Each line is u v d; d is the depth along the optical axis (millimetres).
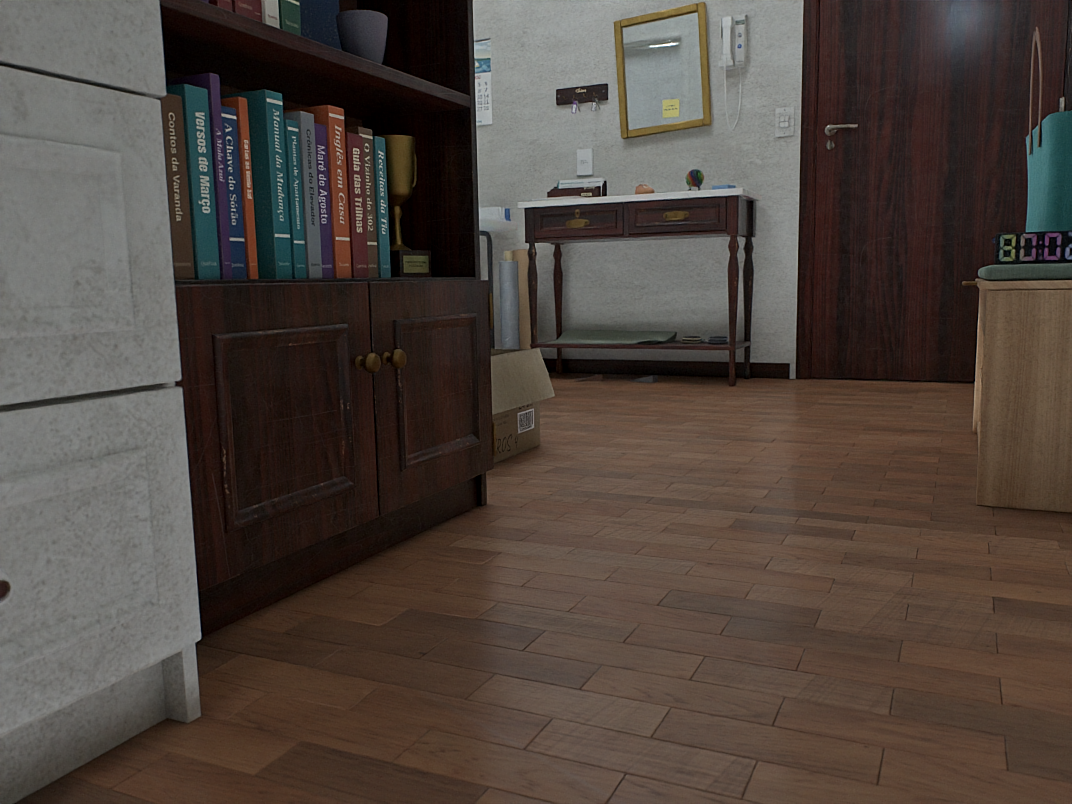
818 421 2796
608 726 914
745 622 1182
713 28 3910
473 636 1154
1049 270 1647
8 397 724
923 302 3703
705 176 4013
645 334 4102
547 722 925
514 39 4313
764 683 1004
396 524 1563
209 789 814
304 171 1311
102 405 804
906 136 3646
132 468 832
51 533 764
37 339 744
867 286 3787
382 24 1466
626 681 1016
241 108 1198
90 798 804
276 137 1266
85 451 790
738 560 1441
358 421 1400
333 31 1565
